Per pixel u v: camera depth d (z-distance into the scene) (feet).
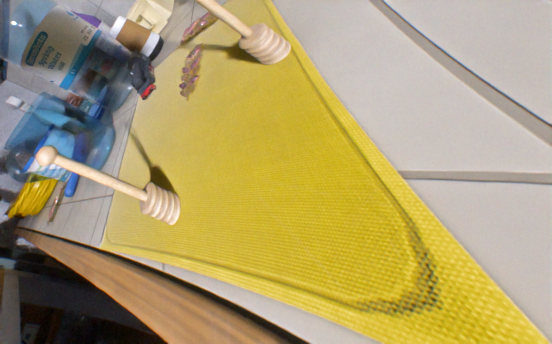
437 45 0.309
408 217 0.255
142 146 0.851
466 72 0.282
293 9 0.533
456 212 0.242
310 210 0.311
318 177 0.319
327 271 0.279
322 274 0.281
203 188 0.476
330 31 0.424
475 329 0.218
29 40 1.256
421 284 0.237
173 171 0.596
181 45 1.059
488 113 0.258
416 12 0.345
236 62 0.601
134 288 0.523
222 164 0.462
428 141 0.271
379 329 0.245
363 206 0.278
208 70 0.707
